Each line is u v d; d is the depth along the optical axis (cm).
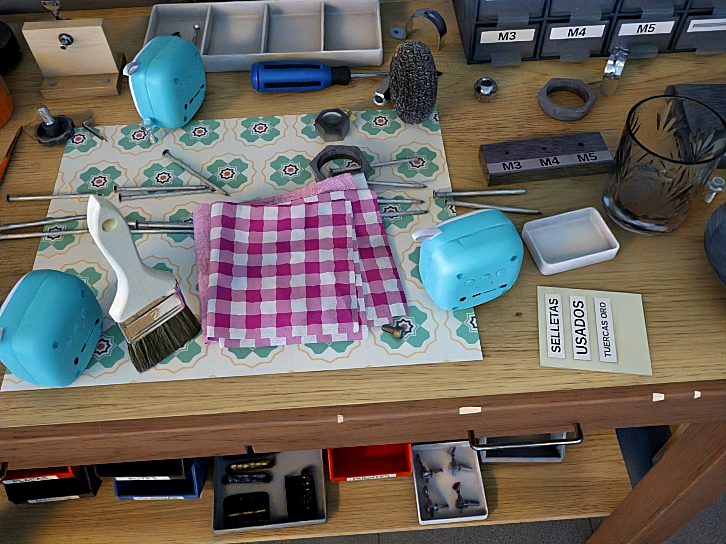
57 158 68.8
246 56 74.4
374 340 55.8
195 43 78.1
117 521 115.1
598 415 54.5
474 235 52.2
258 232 60.8
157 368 54.7
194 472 110.3
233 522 112.9
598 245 60.6
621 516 109.3
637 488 102.2
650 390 52.9
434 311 57.3
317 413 52.4
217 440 53.7
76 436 51.7
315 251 59.5
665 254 60.4
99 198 41.3
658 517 96.2
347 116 68.9
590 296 57.8
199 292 57.0
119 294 47.7
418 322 56.7
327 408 52.6
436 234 52.3
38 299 49.5
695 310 57.0
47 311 49.0
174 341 54.7
